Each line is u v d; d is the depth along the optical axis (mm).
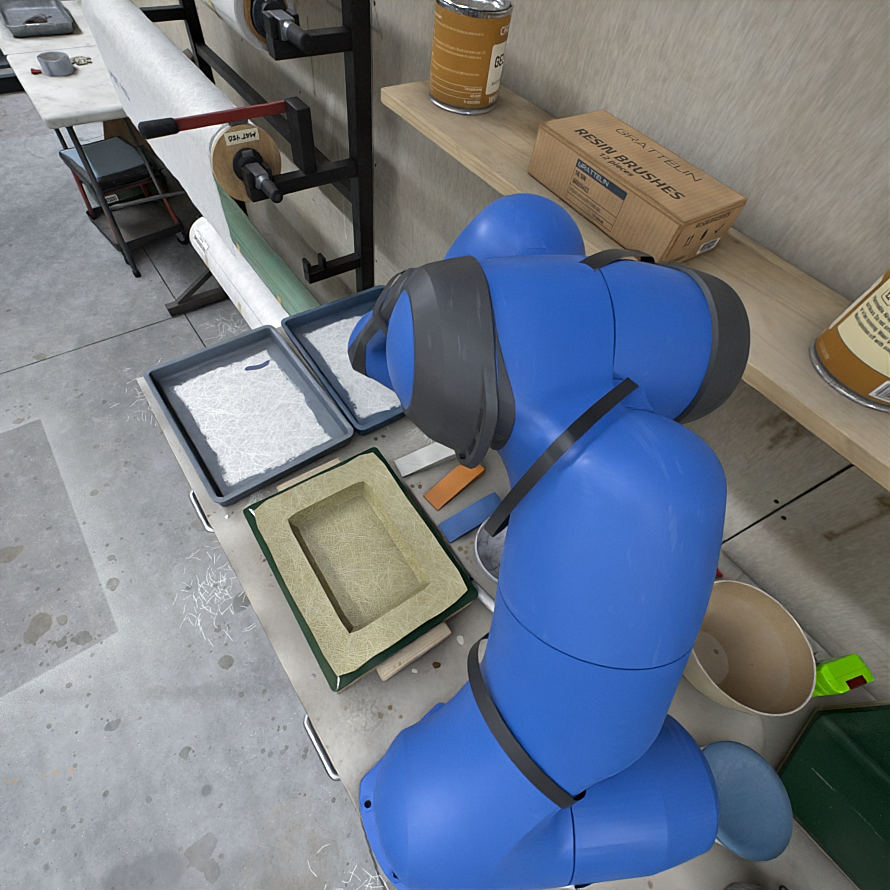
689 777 320
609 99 655
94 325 2127
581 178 554
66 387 1929
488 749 279
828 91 475
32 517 1621
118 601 1500
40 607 1469
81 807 1219
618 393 223
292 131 957
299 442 884
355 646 642
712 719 696
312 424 909
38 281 2245
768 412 673
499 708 271
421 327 229
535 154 596
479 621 741
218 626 1489
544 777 255
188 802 1246
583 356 231
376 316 492
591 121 587
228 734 1336
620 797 306
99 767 1268
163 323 2175
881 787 643
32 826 1190
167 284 2320
